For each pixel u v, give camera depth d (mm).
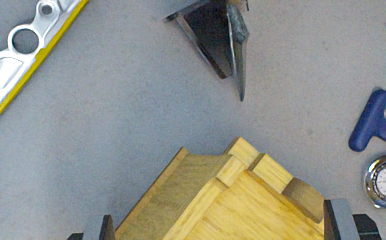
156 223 381
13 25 425
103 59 436
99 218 235
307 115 464
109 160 436
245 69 427
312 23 466
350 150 469
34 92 427
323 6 468
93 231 228
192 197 334
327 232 232
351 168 469
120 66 438
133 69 440
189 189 374
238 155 339
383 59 476
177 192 390
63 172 430
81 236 234
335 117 468
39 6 422
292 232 348
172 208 375
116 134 437
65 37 432
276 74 460
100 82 436
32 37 428
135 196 438
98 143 434
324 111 466
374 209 472
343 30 470
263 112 457
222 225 340
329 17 469
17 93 423
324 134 466
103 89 436
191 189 371
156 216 391
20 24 419
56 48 430
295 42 463
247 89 455
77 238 233
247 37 417
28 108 426
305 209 327
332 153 467
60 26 423
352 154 470
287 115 461
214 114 450
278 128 459
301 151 462
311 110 464
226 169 328
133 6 441
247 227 343
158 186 434
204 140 449
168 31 445
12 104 424
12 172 423
